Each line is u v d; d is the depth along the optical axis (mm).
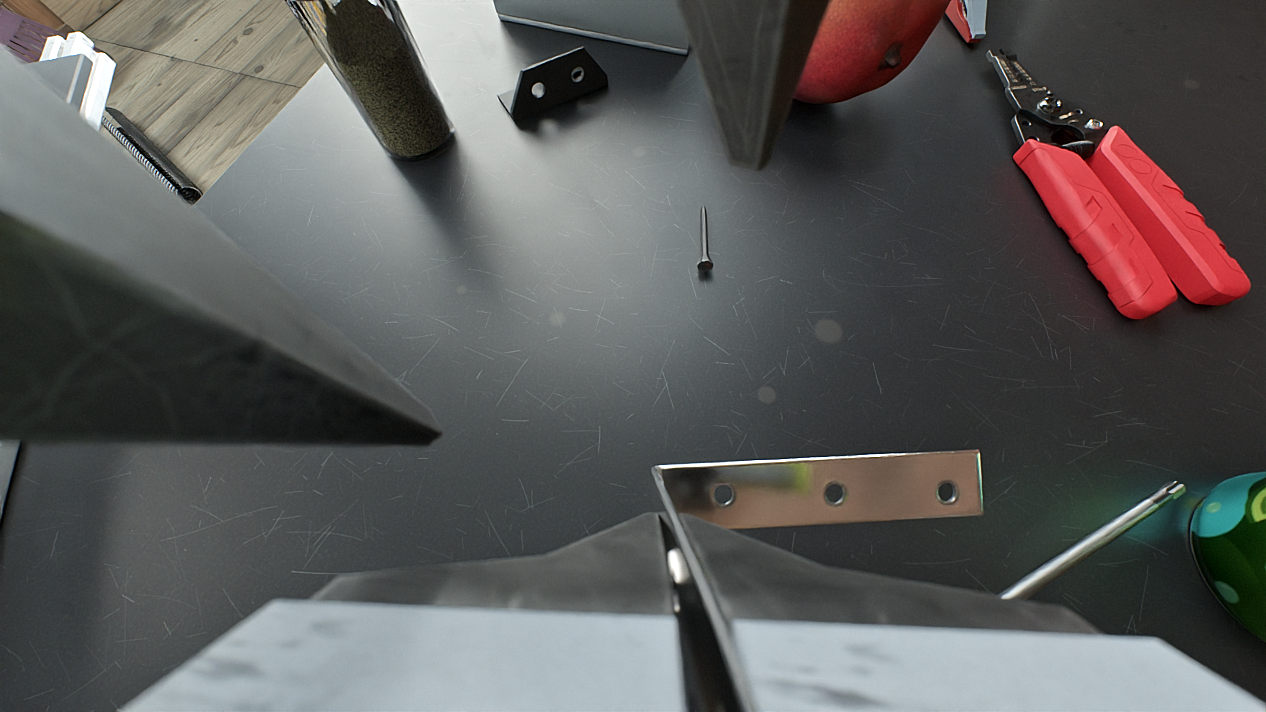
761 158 66
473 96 265
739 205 227
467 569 52
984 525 166
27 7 1419
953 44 272
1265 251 209
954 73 261
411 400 56
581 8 268
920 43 213
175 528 173
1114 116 245
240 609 161
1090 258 203
